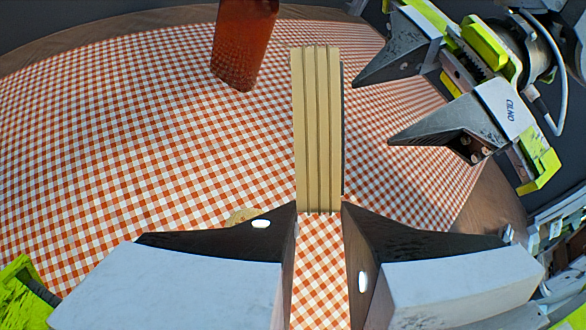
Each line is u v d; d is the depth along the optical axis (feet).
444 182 1.513
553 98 1.395
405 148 1.542
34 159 0.652
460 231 1.318
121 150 0.866
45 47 0.933
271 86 1.400
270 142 1.172
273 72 1.482
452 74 0.476
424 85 2.291
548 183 1.611
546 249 0.901
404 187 1.335
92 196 0.720
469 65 0.443
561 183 1.481
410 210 1.254
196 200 0.889
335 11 2.586
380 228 0.209
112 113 0.932
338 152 0.267
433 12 0.503
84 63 1.002
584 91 1.091
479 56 0.402
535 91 0.405
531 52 0.355
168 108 1.065
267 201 0.998
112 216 0.720
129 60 1.133
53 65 0.904
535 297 0.833
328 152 0.268
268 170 1.083
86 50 1.051
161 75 1.158
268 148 1.148
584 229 0.635
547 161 0.323
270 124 1.235
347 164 1.271
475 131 0.361
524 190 0.355
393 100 1.834
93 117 0.880
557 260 0.766
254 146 1.126
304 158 0.272
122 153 0.861
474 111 0.367
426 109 1.992
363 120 1.533
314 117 0.261
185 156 0.971
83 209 0.678
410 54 0.452
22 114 0.695
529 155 0.344
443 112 0.392
